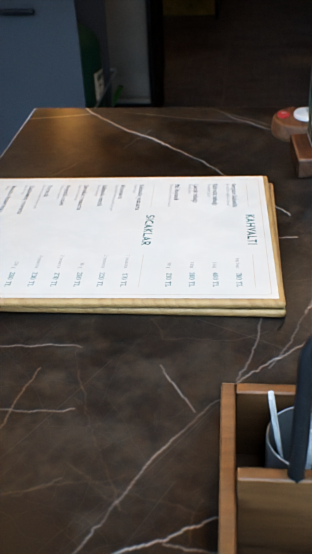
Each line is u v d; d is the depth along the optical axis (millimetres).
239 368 478
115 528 375
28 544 369
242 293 528
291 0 4500
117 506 387
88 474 407
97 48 2214
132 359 491
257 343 500
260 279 542
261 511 323
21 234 617
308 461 332
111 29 2598
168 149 794
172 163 762
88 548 366
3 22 2010
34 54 2053
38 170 762
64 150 805
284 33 3853
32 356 498
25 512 386
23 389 470
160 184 688
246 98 3015
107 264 570
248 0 4552
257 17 4172
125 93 2735
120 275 555
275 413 338
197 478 401
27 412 451
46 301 532
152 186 685
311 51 3549
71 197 673
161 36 2860
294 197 683
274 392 373
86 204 660
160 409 449
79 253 586
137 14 2555
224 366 481
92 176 743
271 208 641
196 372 477
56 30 2004
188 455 416
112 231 615
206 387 464
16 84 2114
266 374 472
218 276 548
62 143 822
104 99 2330
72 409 452
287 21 4065
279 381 466
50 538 372
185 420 439
